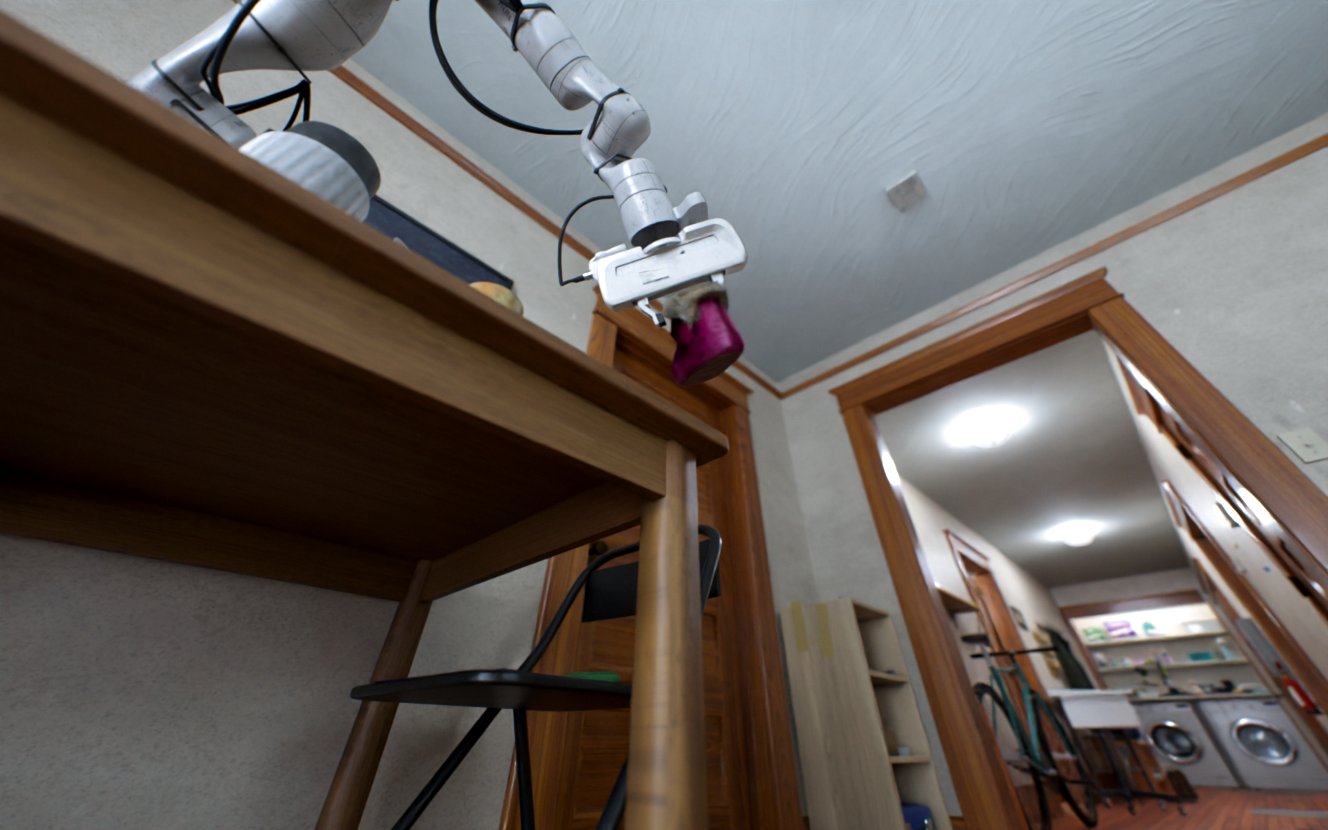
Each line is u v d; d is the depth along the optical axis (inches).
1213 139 74.27
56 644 26.53
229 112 22.50
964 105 70.56
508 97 70.07
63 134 11.29
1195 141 74.53
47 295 15.70
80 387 19.77
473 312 16.20
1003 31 63.26
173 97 20.70
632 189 24.62
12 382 19.52
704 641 67.14
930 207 83.90
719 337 22.28
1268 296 65.37
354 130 60.45
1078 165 77.71
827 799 58.90
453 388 15.71
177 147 11.77
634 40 64.31
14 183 10.24
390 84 68.78
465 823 35.67
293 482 26.84
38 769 24.37
